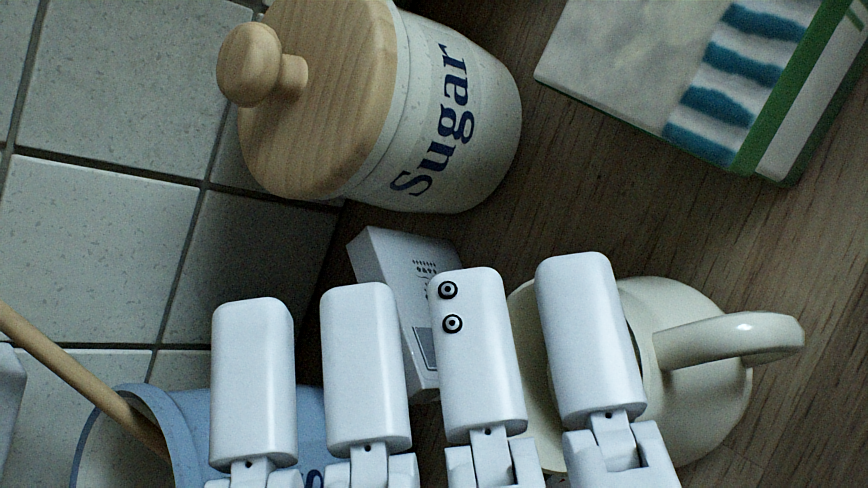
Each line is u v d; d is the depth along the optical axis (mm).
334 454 128
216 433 124
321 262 510
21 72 348
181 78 397
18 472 423
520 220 402
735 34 258
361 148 327
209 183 436
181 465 332
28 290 388
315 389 437
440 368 128
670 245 341
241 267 469
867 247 286
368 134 325
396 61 325
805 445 294
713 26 264
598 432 121
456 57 366
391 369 127
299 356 525
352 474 120
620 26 290
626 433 120
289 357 134
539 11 408
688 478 325
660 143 350
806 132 285
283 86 341
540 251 391
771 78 248
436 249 417
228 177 438
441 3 462
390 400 125
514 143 399
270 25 372
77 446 405
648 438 119
